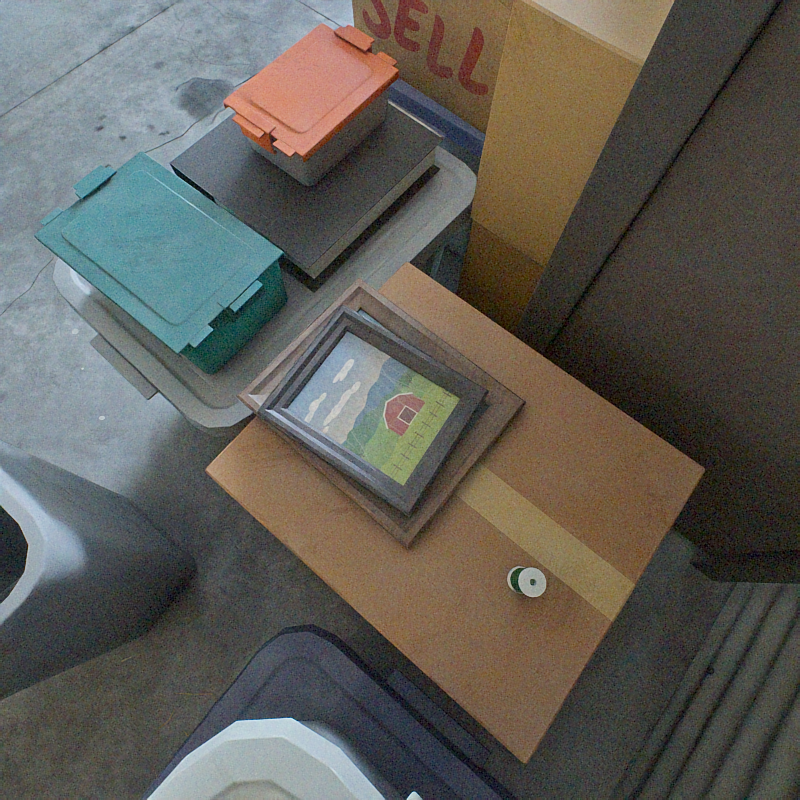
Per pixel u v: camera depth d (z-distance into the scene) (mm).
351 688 553
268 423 558
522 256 787
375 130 753
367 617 505
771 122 358
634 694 918
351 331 582
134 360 691
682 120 381
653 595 978
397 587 515
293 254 677
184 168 717
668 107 381
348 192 714
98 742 888
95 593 627
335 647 568
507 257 813
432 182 810
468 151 910
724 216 433
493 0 660
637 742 892
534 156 621
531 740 470
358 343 580
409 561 524
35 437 1084
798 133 352
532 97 564
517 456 566
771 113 354
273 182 715
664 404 691
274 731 346
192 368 693
